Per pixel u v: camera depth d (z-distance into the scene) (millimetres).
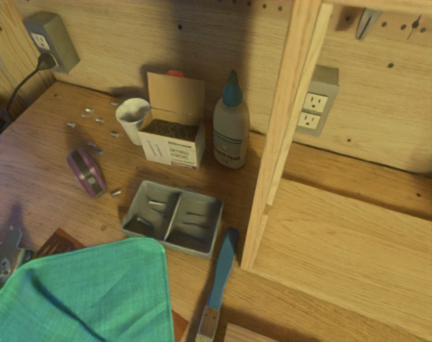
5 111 1015
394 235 430
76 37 576
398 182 512
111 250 440
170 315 383
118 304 392
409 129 460
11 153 568
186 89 484
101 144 579
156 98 509
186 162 520
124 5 478
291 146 569
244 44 452
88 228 465
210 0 412
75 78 683
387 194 497
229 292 402
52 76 952
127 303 393
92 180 465
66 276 416
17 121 625
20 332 373
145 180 489
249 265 395
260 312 385
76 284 409
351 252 415
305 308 387
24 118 631
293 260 409
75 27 556
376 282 389
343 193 499
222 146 494
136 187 513
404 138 476
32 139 591
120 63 587
